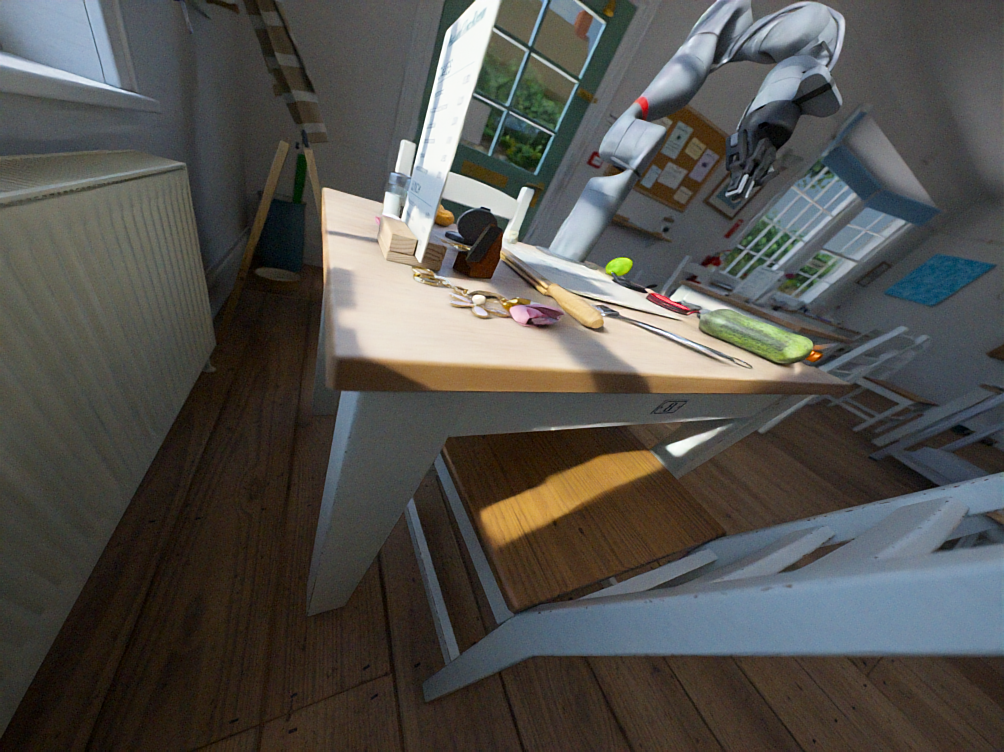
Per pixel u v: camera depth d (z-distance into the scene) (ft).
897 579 0.403
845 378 5.396
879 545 0.707
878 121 8.547
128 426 1.659
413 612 2.042
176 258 2.032
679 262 10.225
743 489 4.429
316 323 4.787
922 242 13.866
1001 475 0.957
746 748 1.960
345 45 4.716
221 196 4.280
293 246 5.801
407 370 0.541
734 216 9.361
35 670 1.161
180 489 2.252
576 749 1.732
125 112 2.136
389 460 0.839
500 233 1.074
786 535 1.290
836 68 7.160
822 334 5.047
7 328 0.947
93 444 1.378
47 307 1.090
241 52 4.474
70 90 1.433
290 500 2.418
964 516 1.002
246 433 2.799
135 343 1.649
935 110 8.614
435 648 1.920
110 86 1.890
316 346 4.269
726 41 2.257
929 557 0.423
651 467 1.940
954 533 3.353
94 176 1.307
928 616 0.381
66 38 1.774
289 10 4.334
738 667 2.378
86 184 1.206
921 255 13.944
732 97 6.942
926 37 6.752
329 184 5.908
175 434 2.591
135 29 2.169
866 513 1.172
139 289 1.645
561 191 7.254
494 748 1.645
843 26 1.623
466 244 1.733
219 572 1.920
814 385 1.414
